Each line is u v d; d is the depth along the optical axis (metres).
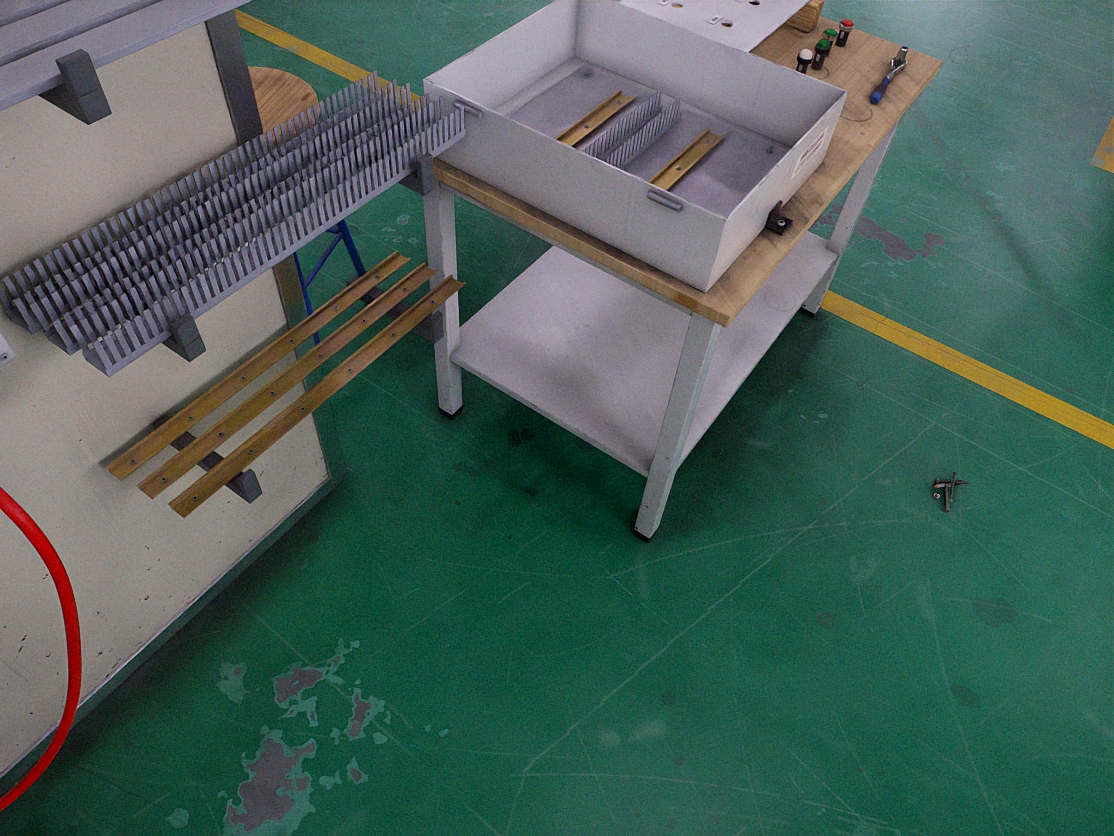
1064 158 2.746
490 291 2.152
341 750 1.414
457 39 2.959
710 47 1.381
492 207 1.291
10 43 0.701
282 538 1.660
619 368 1.716
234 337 1.269
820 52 1.559
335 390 1.258
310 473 1.645
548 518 1.733
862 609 1.651
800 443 1.906
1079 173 2.695
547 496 1.767
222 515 1.470
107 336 0.845
